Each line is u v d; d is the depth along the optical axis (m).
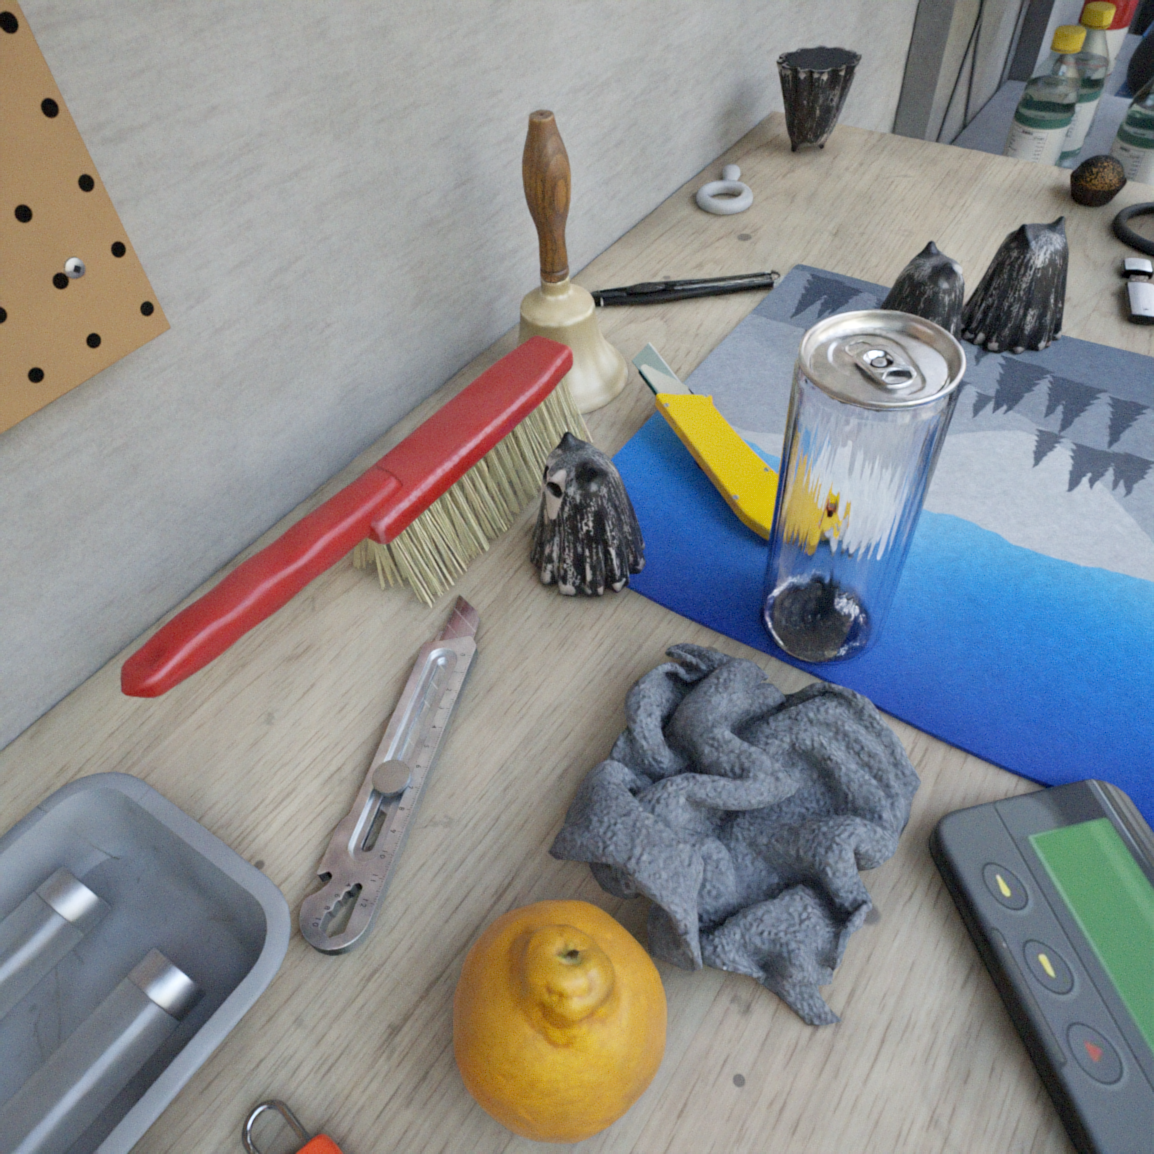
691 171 0.734
